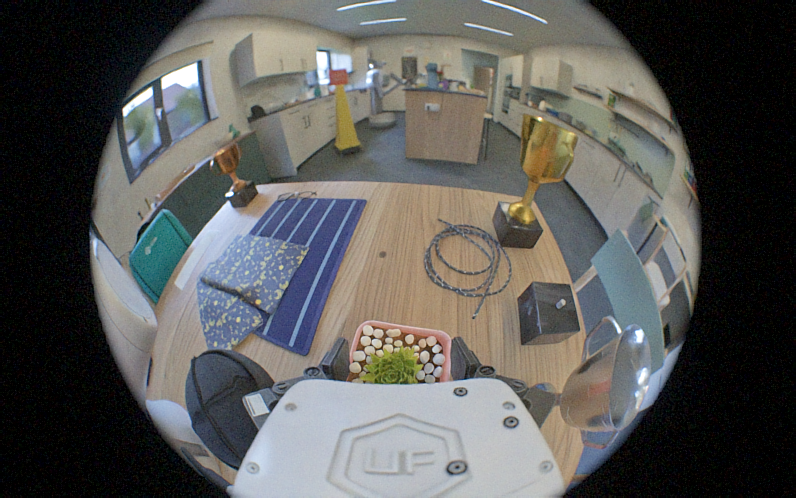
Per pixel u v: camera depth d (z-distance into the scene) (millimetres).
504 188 1862
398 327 151
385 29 2866
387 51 3781
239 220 405
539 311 176
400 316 239
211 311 218
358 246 327
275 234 352
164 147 678
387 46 3651
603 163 1139
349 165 2316
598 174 1266
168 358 120
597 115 1272
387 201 416
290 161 2103
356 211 390
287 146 1947
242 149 1404
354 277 284
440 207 396
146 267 201
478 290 259
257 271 284
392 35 3349
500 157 2525
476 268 286
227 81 1063
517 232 283
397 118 4454
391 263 300
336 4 1212
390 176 2041
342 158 2514
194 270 285
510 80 3171
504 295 248
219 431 56
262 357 187
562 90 1774
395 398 57
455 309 241
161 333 149
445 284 265
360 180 2008
